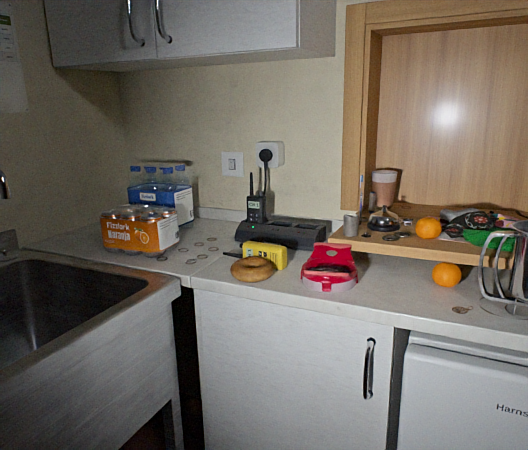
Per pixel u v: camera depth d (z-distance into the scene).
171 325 1.104
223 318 1.100
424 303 0.904
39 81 1.350
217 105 1.483
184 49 1.145
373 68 1.283
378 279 1.029
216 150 1.531
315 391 1.034
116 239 1.236
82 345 0.820
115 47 1.241
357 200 1.341
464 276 1.032
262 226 1.309
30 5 1.299
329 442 1.055
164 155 1.637
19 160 1.319
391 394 0.970
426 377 0.876
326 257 1.066
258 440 1.157
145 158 1.680
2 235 1.280
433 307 0.886
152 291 0.997
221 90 1.462
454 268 0.958
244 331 1.081
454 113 1.313
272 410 1.108
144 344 0.991
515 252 0.818
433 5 1.118
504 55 1.221
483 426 0.850
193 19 1.111
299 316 0.999
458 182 1.359
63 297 1.230
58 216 1.464
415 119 1.366
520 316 0.840
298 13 1.007
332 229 1.399
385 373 0.940
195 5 1.099
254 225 1.321
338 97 1.298
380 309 0.884
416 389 0.892
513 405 0.814
